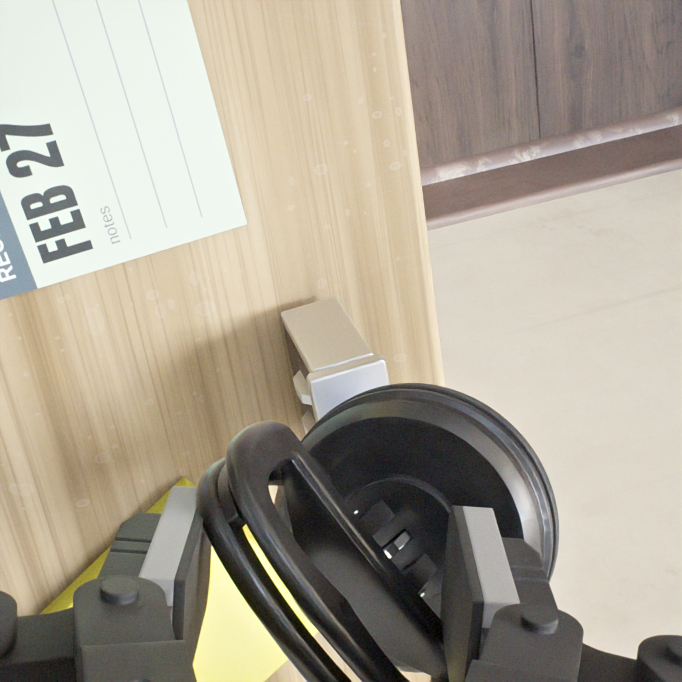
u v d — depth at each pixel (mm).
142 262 348
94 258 343
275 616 178
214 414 376
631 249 1021
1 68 312
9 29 309
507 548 193
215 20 324
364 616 203
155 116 329
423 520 222
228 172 342
